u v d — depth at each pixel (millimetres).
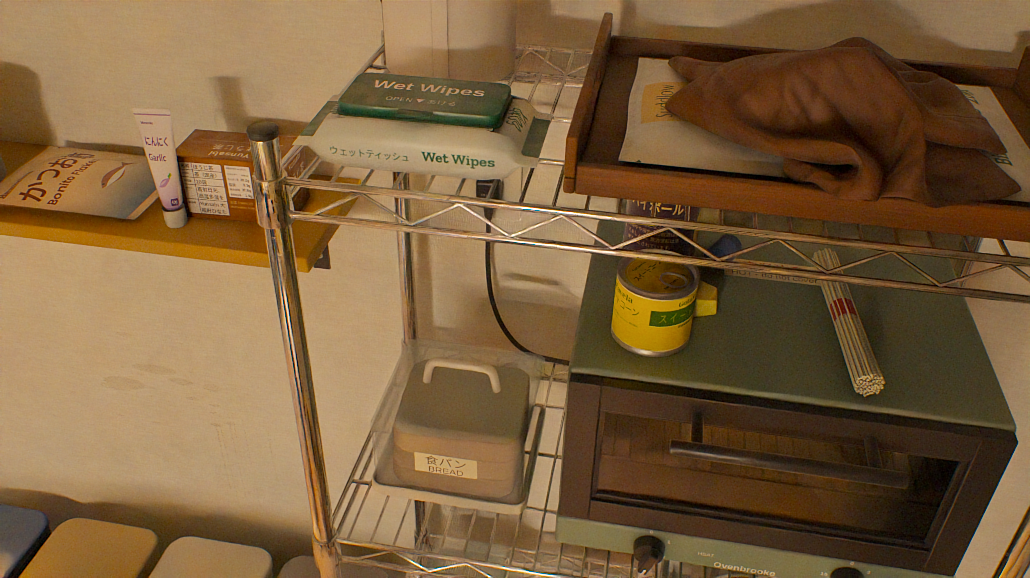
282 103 973
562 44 879
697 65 703
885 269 832
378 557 1402
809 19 823
